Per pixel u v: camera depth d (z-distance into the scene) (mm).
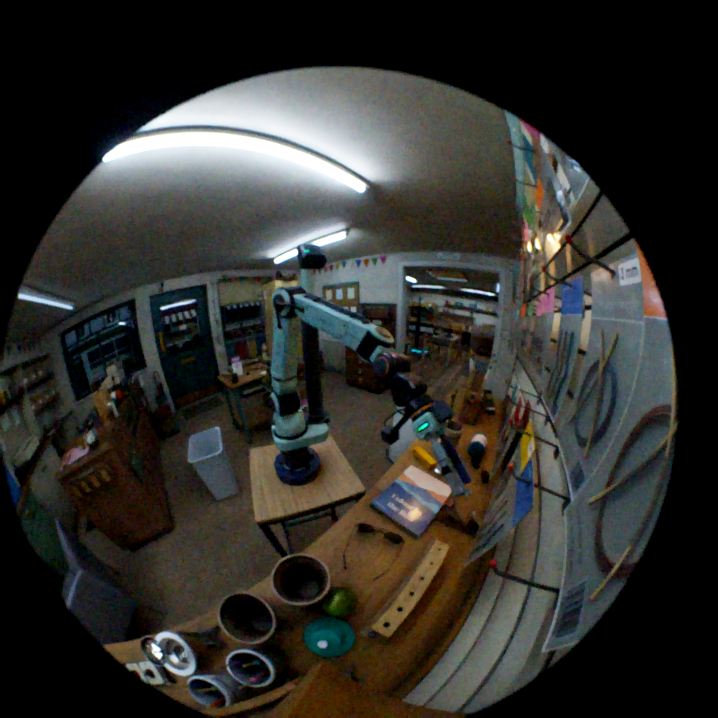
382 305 2910
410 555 365
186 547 914
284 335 417
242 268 2770
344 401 2984
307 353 559
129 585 387
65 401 914
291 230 1528
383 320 3014
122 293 1388
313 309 345
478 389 826
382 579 319
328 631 159
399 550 383
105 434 595
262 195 770
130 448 878
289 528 1218
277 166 482
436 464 641
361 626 218
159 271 1479
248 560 951
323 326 352
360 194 874
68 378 946
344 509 1376
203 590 662
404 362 290
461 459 243
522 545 176
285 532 1071
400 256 2344
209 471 1236
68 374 945
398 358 285
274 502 570
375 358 306
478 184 423
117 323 1561
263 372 2019
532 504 129
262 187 670
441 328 7013
